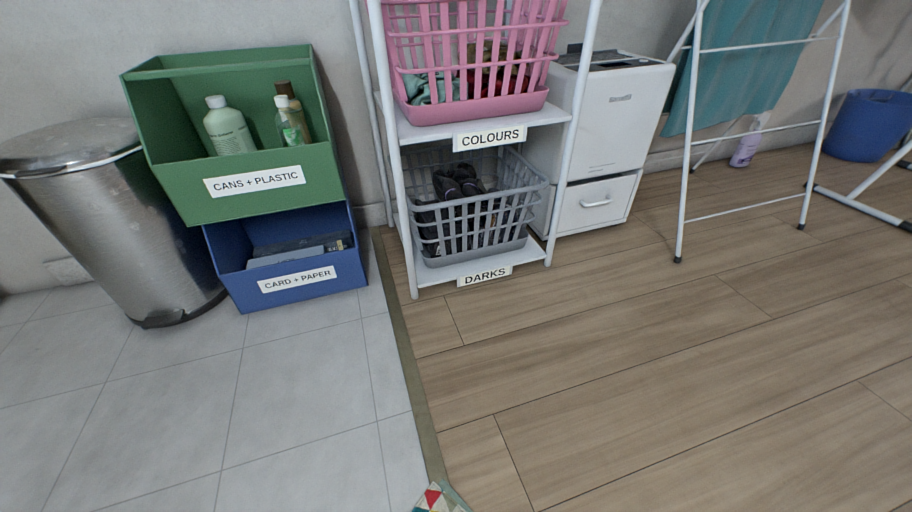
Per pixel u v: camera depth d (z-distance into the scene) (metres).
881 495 0.623
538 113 0.836
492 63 0.728
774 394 0.773
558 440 0.710
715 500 0.624
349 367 0.854
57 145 0.699
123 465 0.695
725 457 0.678
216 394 0.808
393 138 0.721
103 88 0.864
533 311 0.978
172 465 0.692
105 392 0.819
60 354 0.907
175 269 0.902
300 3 0.881
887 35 1.559
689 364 0.836
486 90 0.830
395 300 1.020
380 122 1.115
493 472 0.668
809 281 1.040
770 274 1.068
